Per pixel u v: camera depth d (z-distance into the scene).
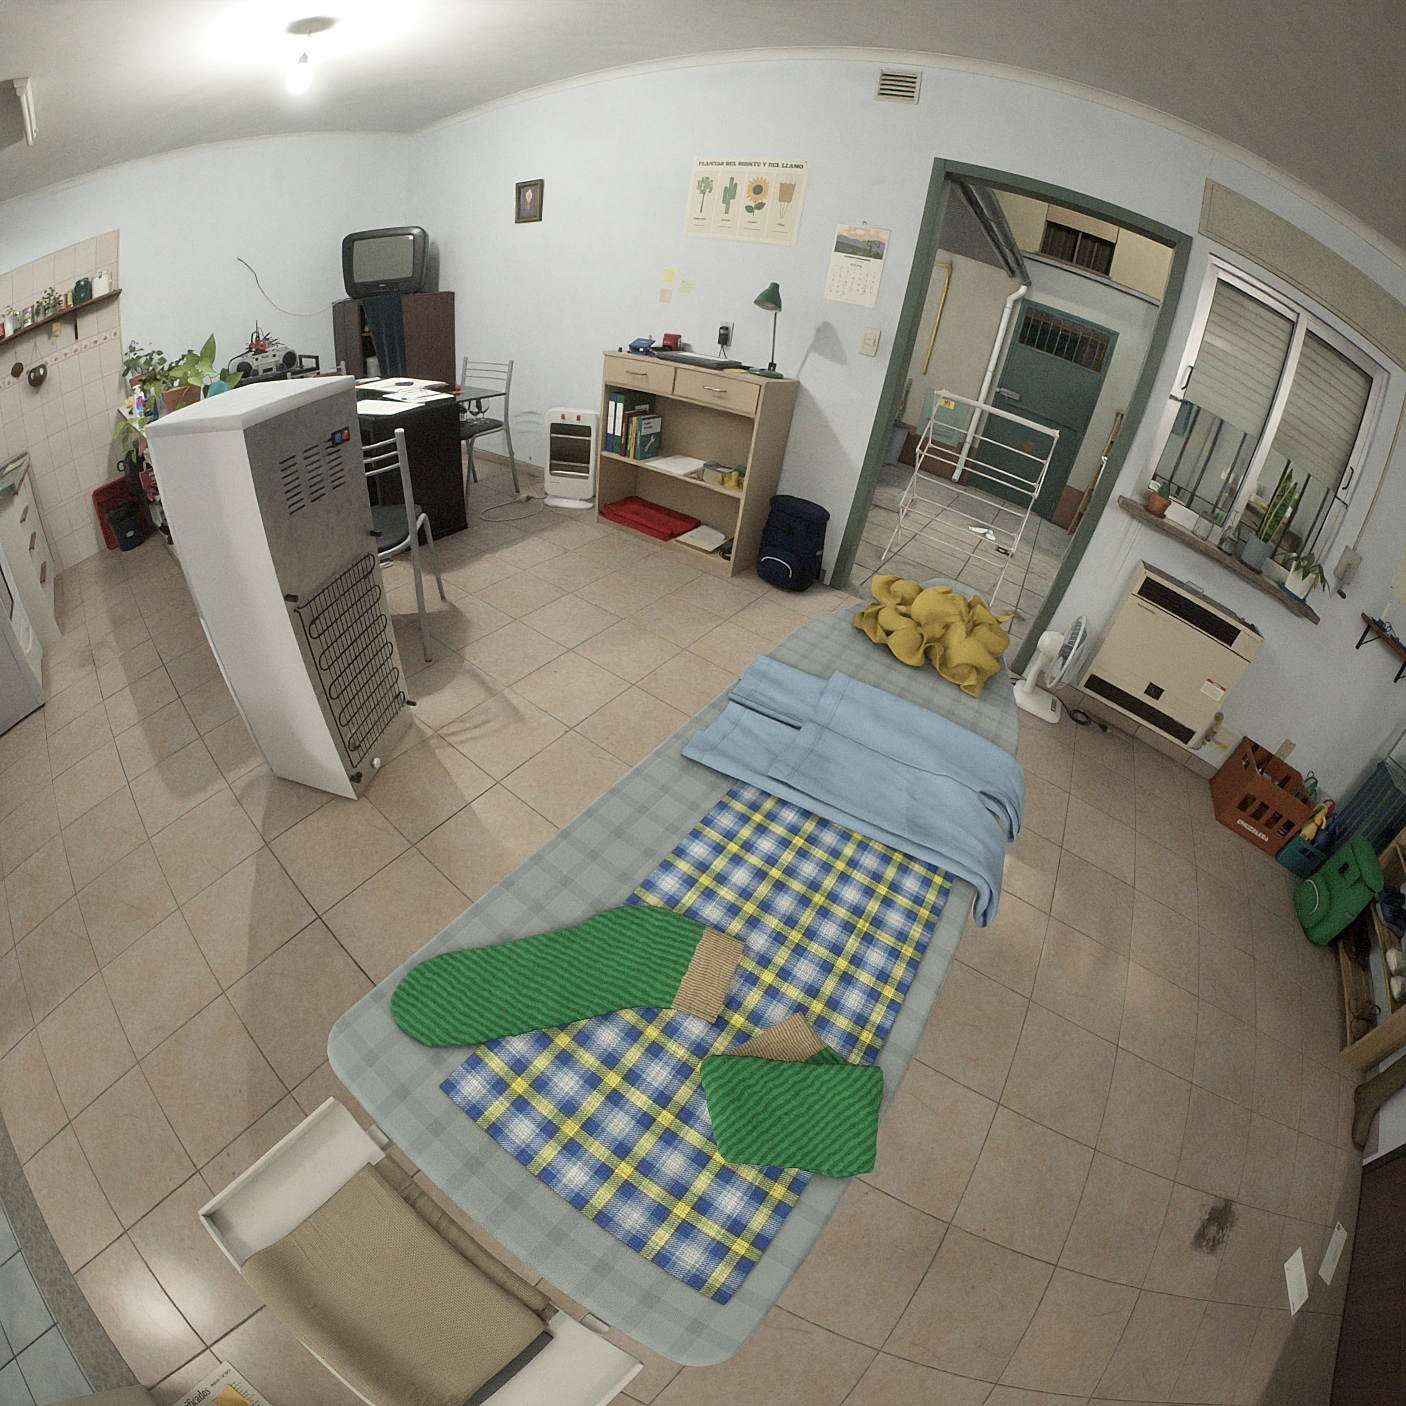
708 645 2.228
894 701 0.607
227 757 1.454
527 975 0.349
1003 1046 1.116
